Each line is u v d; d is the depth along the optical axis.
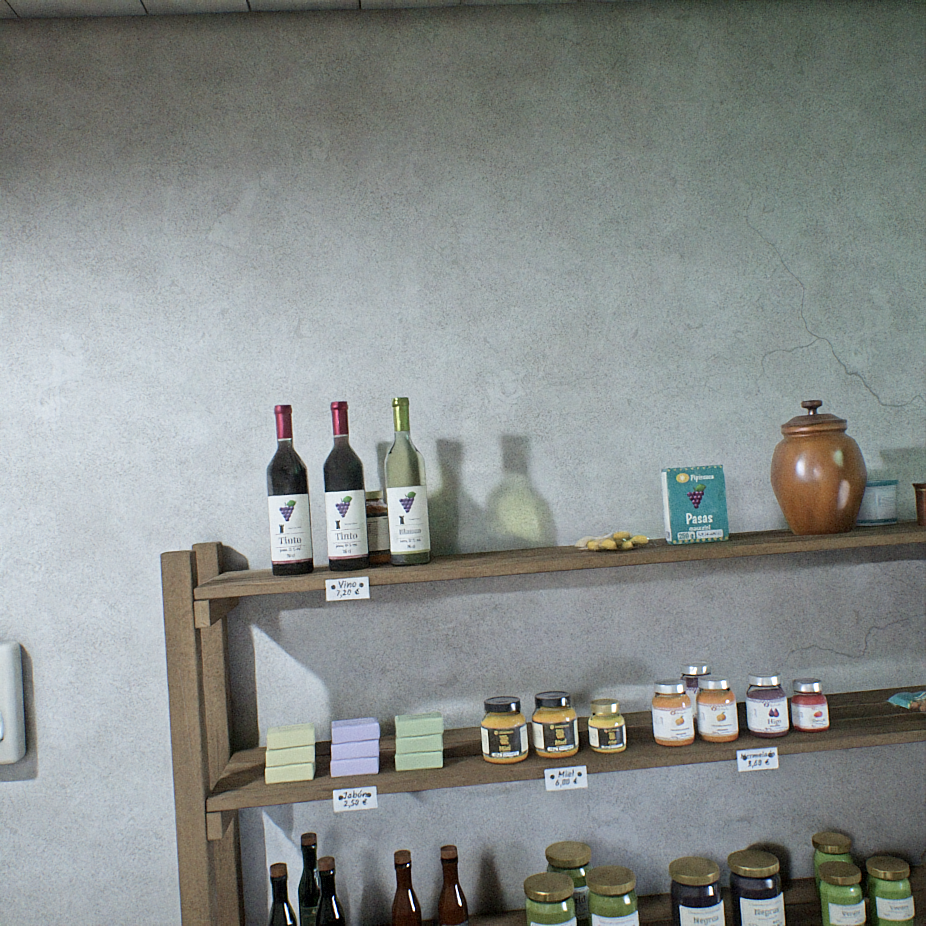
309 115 1.897
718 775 1.910
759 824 1.913
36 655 1.809
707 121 1.964
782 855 1.914
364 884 1.843
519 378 1.910
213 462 1.853
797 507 1.718
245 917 1.820
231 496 1.853
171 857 1.813
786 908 1.775
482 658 1.881
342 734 1.590
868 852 1.930
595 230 1.935
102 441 1.837
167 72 1.877
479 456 1.898
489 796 1.870
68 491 1.828
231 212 1.877
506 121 1.930
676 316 1.943
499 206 1.921
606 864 1.883
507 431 1.904
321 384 1.877
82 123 1.860
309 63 1.901
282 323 1.876
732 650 1.924
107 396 1.841
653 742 1.664
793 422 1.741
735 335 1.951
